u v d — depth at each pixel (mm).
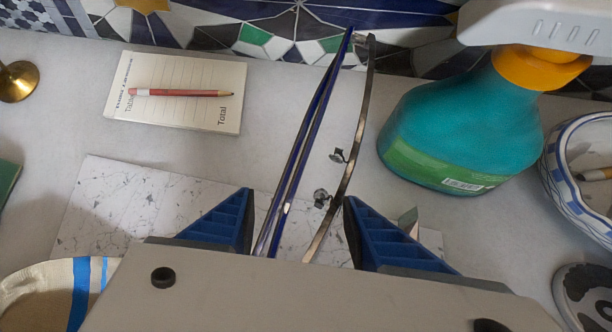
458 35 224
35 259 377
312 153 383
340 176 368
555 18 190
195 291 97
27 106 472
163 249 114
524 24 199
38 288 353
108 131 435
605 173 322
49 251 378
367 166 368
